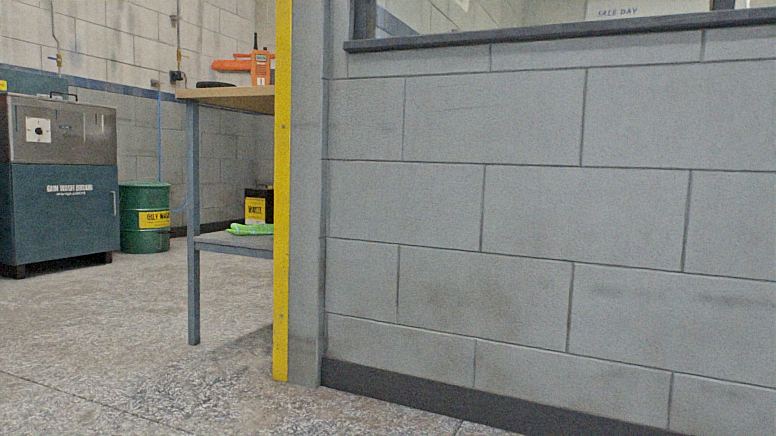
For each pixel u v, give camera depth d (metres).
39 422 1.231
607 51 1.107
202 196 4.417
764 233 1.016
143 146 3.834
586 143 1.139
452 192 1.277
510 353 1.249
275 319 1.496
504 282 1.241
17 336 1.805
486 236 1.250
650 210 1.097
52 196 2.711
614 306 1.143
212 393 1.413
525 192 1.203
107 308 2.171
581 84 1.133
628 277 1.126
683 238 1.077
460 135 1.257
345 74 1.374
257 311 2.197
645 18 1.045
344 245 1.419
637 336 1.128
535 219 1.198
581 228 1.158
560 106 1.155
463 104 1.247
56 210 2.736
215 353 1.705
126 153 3.707
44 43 3.131
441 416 1.324
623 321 1.137
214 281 2.715
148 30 3.803
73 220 2.826
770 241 1.013
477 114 1.235
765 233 1.016
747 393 1.050
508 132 1.208
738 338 1.049
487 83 1.219
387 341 1.387
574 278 1.173
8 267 2.641
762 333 1.031
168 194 3.527
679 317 1.091
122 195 3.370
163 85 3.961
